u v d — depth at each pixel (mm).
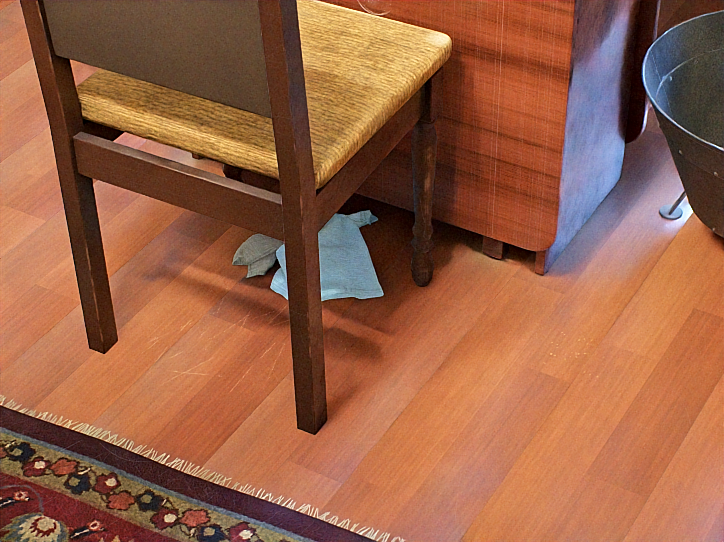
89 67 3291
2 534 2243
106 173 2310
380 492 2313
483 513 2278
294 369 2342
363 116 2248
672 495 2301
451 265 2742
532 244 2642
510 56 2452
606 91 2695
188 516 2268
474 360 2543
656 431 2408
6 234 2829
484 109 2537
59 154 2325
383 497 2305
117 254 2778
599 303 2655
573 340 2580
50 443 2390
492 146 2570
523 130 2519
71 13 2126
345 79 2322
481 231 2686
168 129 2240
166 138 2250
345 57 2373
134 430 2423
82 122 2314
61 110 2262
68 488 2314
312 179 2136
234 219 2228
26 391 2496
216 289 2696
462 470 2347
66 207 2390
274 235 2205
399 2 2506
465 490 2315
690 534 2240
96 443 2389
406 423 2429
